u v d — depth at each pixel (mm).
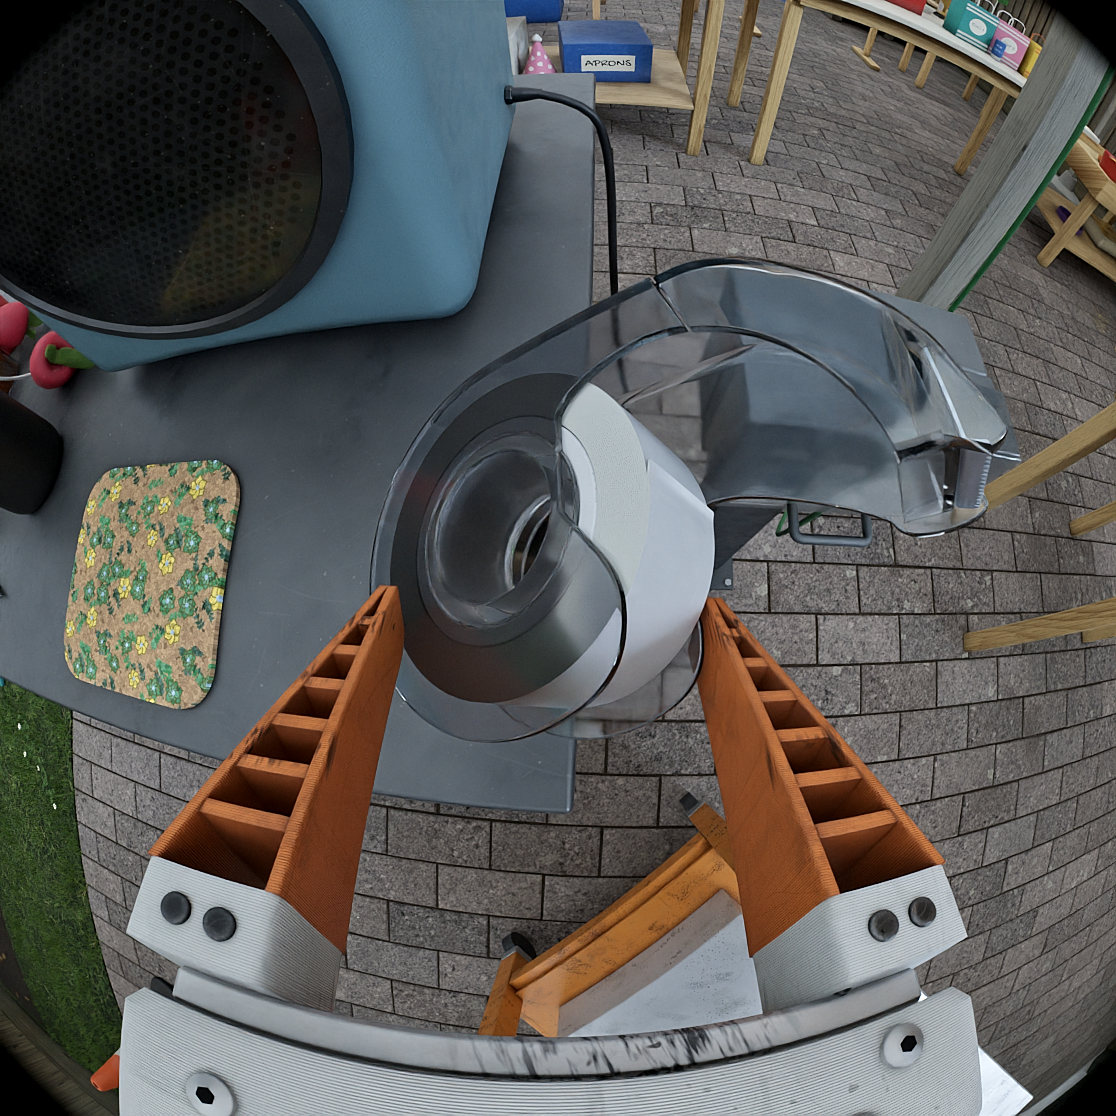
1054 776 811
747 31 1001
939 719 876
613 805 876
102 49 50
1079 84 112
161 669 231
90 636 236
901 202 1230
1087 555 933
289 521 251
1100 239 997
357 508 251
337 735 69
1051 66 125
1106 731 815
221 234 167
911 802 840
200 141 115
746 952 524
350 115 125
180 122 102
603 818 871
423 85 129
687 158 1258
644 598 87
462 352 270
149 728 227
